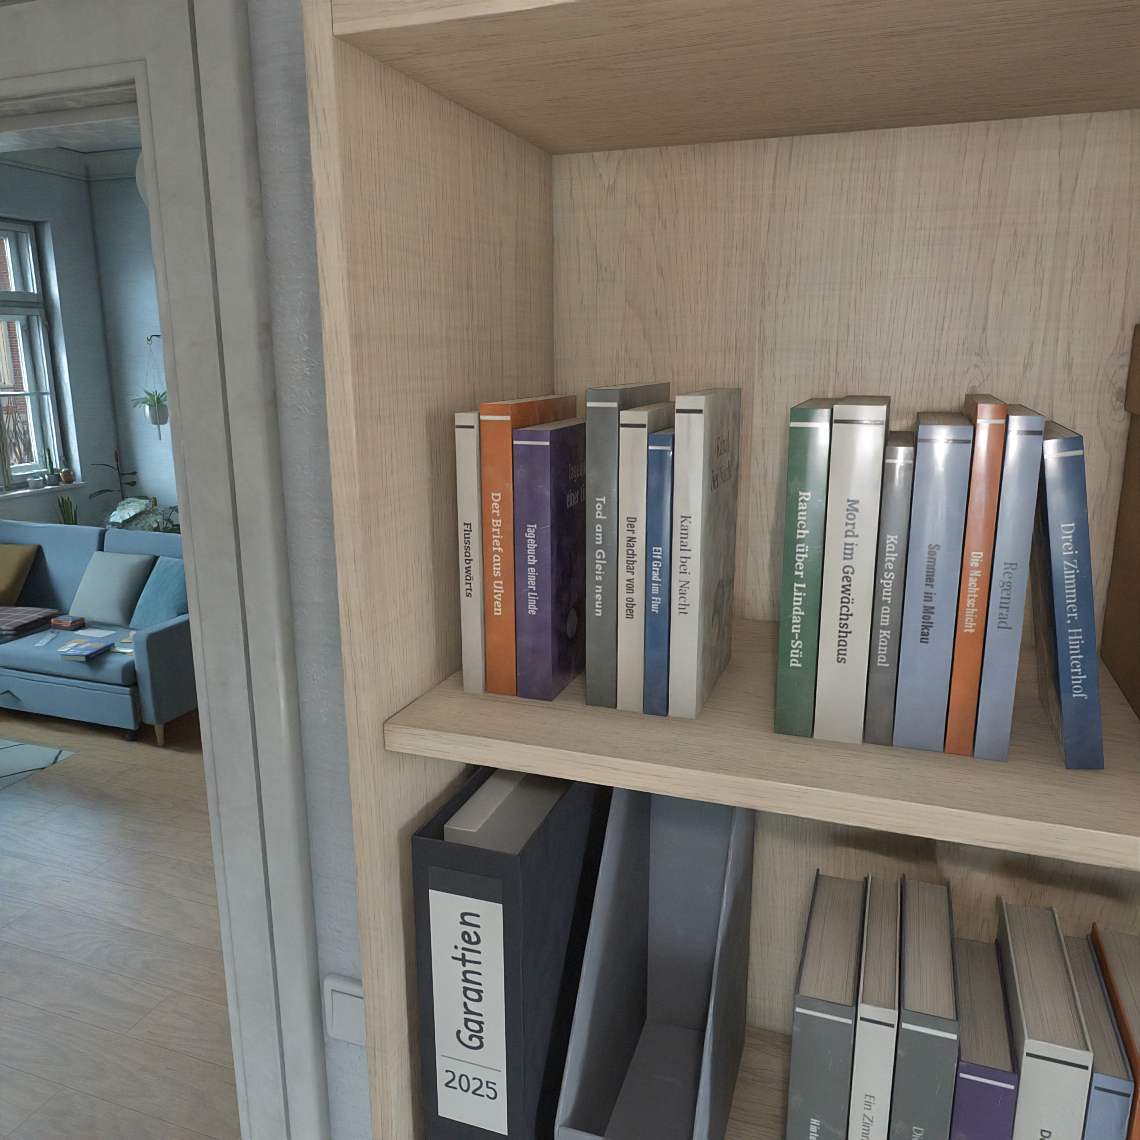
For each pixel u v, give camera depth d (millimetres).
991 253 660
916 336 688
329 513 931
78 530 5188
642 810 788
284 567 955
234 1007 1115
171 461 7395
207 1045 2500
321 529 938
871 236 684
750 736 541
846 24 452
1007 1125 549
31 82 928
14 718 4740
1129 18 445
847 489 501
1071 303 650
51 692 4473
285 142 860
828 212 691
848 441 496
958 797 466
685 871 819
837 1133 585
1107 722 559
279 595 951
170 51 865
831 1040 572
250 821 1037
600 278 760
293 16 830
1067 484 468
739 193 709
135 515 6804
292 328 900
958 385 686
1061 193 638
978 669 501
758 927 838
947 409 692
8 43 926
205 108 853
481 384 659
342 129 480
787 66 519
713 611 597
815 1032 575
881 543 504
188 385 941
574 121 642
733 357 737
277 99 853
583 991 650
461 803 649
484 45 482
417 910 595
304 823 1022
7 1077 2392
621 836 724
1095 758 491
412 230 554
